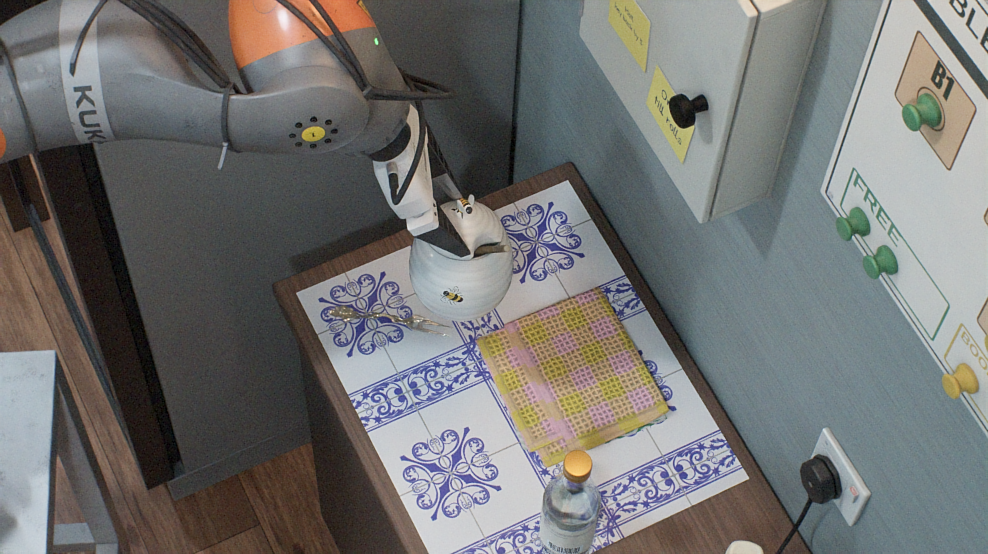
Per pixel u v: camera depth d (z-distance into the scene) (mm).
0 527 2315
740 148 1777
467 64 2420
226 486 3118
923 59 1489
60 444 2597
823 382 1962
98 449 3142
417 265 2017
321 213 2549
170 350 2659
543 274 2348
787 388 2061
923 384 1745
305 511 3101
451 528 2177
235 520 3089
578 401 2247
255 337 2745
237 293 2617
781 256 1934
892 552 1968
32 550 2302
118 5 1698
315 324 2302
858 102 1618
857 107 1624
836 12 1619
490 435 2237
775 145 1807
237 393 2862
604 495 2204
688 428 2251
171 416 2824
